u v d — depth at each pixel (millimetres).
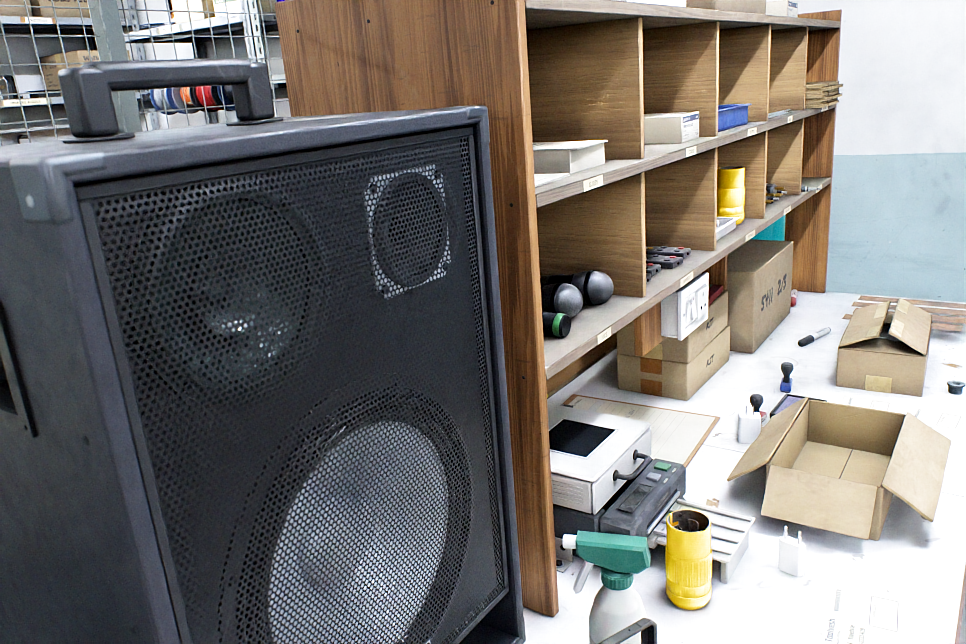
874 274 2233
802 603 981
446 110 666
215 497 513
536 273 857
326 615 615
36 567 562
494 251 747
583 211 1164
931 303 1997
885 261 2207
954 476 1243
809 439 1380
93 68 566
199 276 485
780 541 1035
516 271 863
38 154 447
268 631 575
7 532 575
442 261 691
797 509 1108
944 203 2084
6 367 482
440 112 657
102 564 494
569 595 1030
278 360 545
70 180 406
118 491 451
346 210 585
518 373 904
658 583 1040
